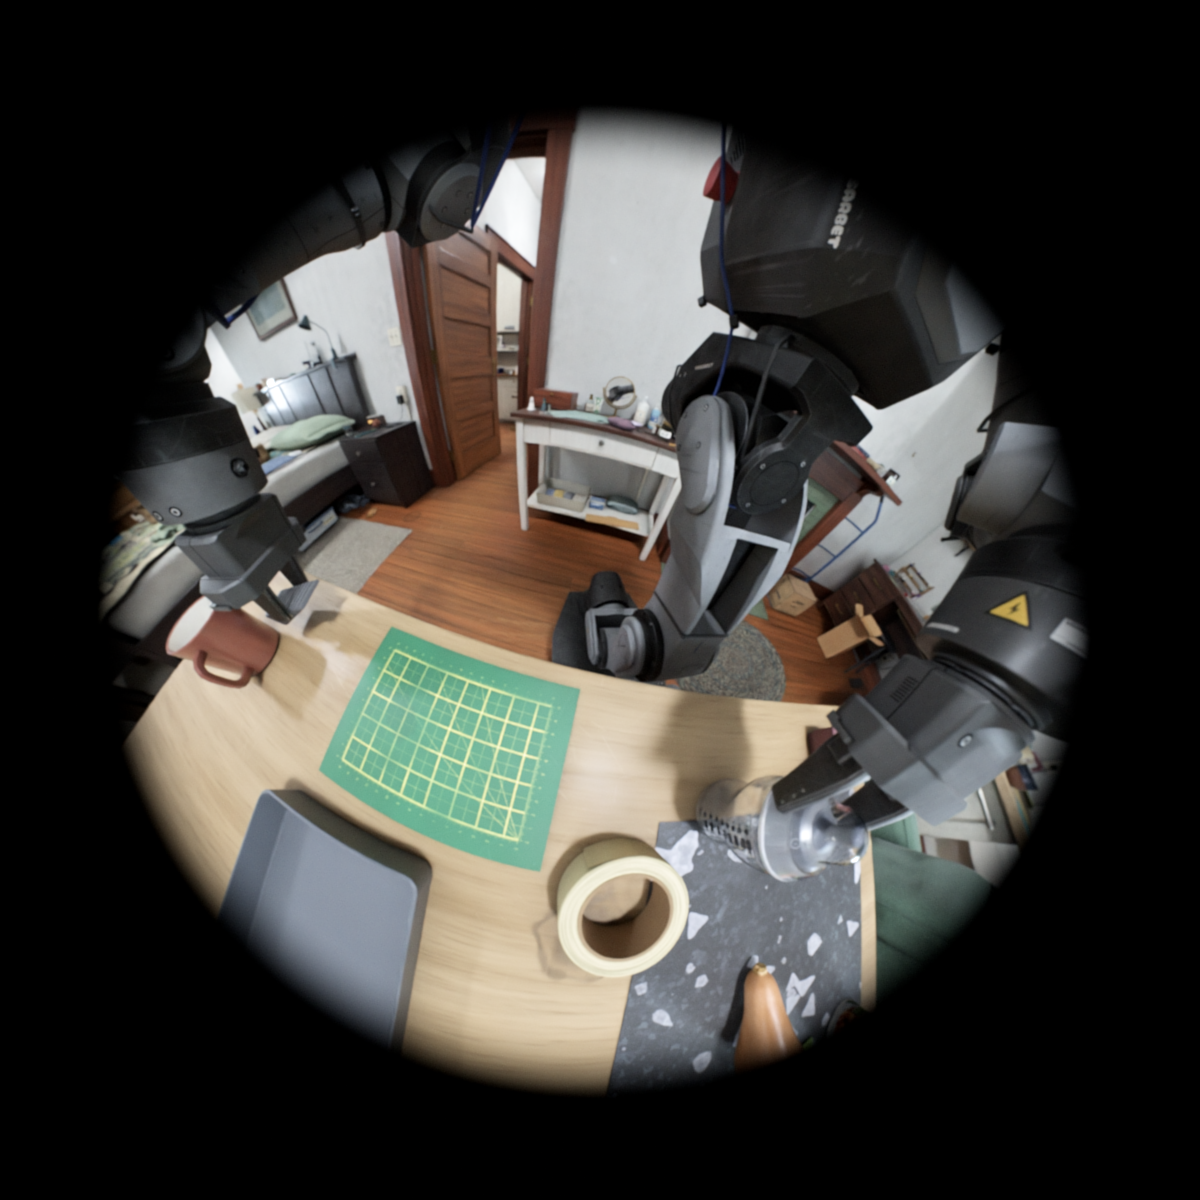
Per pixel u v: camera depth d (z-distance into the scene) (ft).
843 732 0.212
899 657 3.137
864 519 3.319
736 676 3.489
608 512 4.613
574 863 0.362
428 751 0.464
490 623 3.248
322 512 3.188
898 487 2.369
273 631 0.430
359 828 0.276
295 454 2.137
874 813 0.172
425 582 3.399
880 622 3.668
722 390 0.574
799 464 0.484
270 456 2.210
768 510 0.689
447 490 5.161
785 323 0.246
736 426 0.510
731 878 0.354
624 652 1.245
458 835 0.356
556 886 0.329
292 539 0.369
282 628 0.478
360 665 0.537
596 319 2.061
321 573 2.886
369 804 0.321
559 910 0.244
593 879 0.295
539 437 2.936
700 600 0.782
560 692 0.657
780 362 0.291
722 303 0.324
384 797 0.349
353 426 3.281
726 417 0.490
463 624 3.135
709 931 0.249
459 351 3.113
